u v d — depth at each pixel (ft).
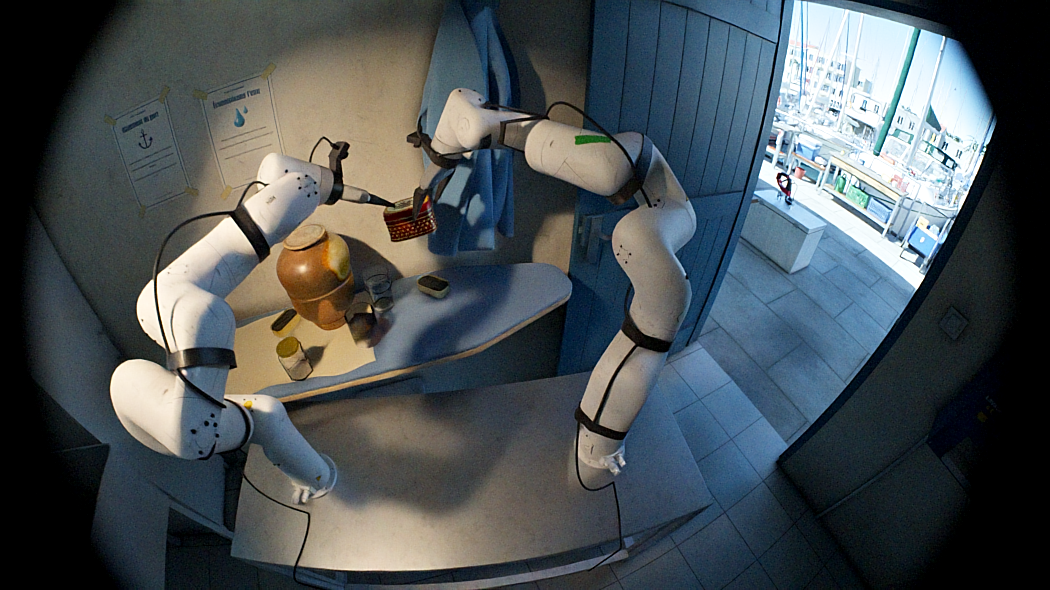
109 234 1.940
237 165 2.378
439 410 2.948
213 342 0.944
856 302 8.146
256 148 2.386
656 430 2.800
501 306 3.421
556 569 3.492
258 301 3.211
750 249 10.116
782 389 5.972
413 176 3.204
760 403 5.769
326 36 2.111
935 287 2.150
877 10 1.823
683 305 1.531
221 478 3.957
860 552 2.903
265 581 3.119
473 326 3.209
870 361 3.095
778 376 6.237
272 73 2.088
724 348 6.907
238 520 1.894
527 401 3.051
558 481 2.477
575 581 3.681
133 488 1.877
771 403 5.741
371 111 2.673
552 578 3.725
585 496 2.375
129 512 1.676
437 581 3.628
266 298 3.239
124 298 2.327
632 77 2.896
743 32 2.952
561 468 2.562
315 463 2.165
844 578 2.871
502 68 2.519
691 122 3.494
